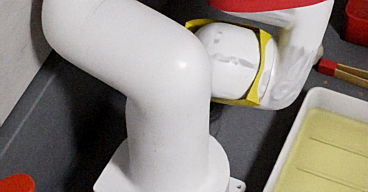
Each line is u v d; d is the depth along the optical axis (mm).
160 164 943
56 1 886
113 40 865
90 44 875
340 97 1118
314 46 960
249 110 1162
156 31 861
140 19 870
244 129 1145
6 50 909
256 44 973
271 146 1130
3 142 941
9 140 943
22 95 976
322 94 1127
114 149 1130
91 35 874
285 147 1072
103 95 1148
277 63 974
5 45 904
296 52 959
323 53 1215
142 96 868
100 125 1151
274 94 981
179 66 848
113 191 1006
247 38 970
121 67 864
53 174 1076
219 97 982
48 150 1040
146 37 858
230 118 1155
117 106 1168
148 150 930
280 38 986
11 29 905
